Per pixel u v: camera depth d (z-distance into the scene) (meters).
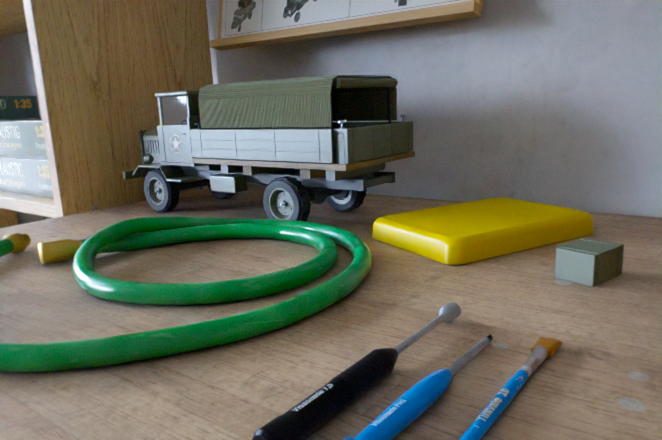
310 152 0.567
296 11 0.784
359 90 0.672
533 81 0.665
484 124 0.712
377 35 0.781
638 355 0.298
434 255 0.482
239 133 0.625
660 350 0.302
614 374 0.279
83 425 0.254
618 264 0.421
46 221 0.732
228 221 0.605
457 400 0.261
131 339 0.310
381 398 0.266
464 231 0.491
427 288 0.414
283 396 0.271
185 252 0.546
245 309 0.388
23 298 0.432
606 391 0.264
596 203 0.648
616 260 0.419
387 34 0.771
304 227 0.581
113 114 0.835
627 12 0.593
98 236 0.512
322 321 0.361
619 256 0.420
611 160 0.630
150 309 0.396
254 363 0.307
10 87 1.484
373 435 0.219
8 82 1.486
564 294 0.391
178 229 0.579
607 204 0.641
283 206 0.617
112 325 0.370
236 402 0.268
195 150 0.678
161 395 0.277
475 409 0.253
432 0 0.657
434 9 0.641
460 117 0.729
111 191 0.845
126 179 0.792
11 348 0.304
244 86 0.619
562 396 0.261
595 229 0.567
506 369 0.288
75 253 0.527
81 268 0.444
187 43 0.929
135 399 0.275
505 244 0.489
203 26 0.952
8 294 0.443
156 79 0.888
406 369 0.293
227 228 0.586
